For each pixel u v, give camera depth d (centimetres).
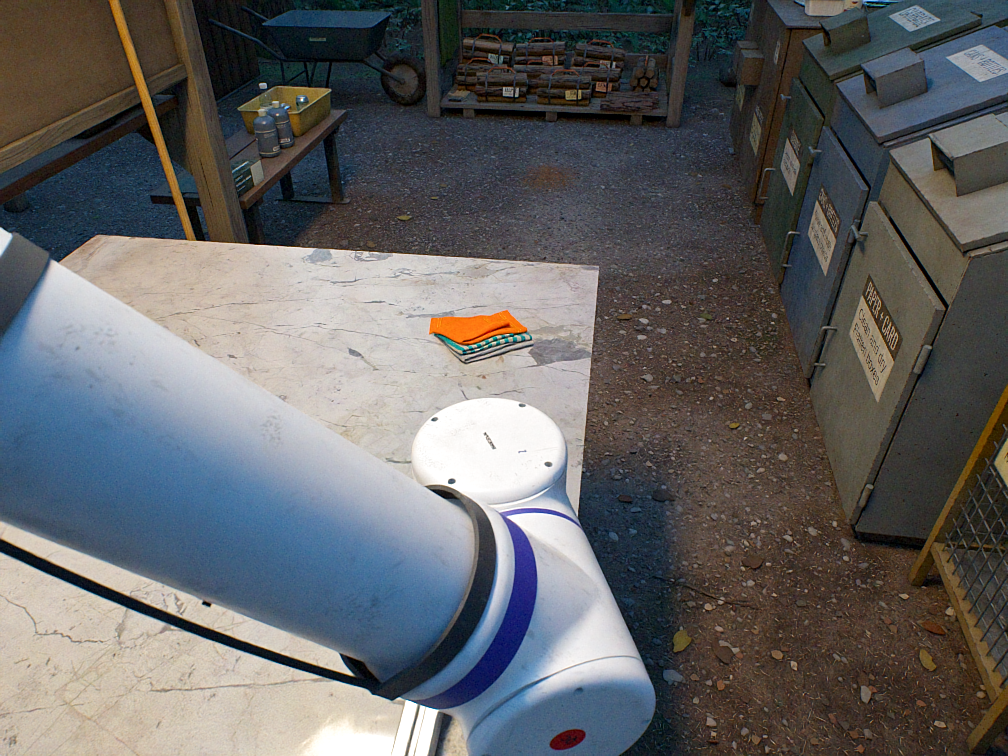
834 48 273.6
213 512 38.8
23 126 176.1
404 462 118.1
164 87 225.9
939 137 170.8
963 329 160.4
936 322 161.1
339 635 46.7
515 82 514.3
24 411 33.0
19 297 33.2
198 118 245.9
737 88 440.6
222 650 90.8
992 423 160.9
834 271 232.9
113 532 37.2
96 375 35.0
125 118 221.5
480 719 53.9
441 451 70.9
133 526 37.3
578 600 57.4
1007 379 166.0
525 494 67.0
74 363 34.4
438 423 74.3
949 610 187.3
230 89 582.8
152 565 39.5
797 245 281.7
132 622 94.1
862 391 198.7
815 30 316.7
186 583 41.1
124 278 169.3
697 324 300.0
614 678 54.0
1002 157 159.1
